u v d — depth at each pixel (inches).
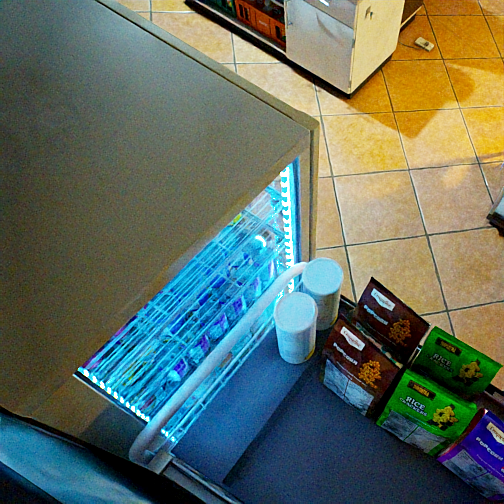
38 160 29.78
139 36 35.70
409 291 109.07
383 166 123.91
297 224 43.40
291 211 41.60
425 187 123.32
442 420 33.22
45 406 25.64
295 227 43.50
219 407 39.32
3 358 24.61
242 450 38.22
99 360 46.09
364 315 36.34
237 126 33.64
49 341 25.31
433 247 115.55
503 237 120.68
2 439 44.80
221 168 31.86
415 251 114.13
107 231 28.51
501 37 156.72
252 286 49.61
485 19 159.55
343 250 110.74
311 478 38.20
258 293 51.83
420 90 138.91
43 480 39.44
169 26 132.17
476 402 43.32
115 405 31.95
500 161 132.21
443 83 141.98
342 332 33.49
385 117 131.70
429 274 112.00
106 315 26.36
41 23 34.58
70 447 68.72
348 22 111.26
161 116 32.86
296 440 39.23
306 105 128.45
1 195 28.39
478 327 108.15
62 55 33.66
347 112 130.00
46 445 57.10
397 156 126.26
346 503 37.86
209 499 35.41
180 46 36.53
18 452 43.69
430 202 121.45
